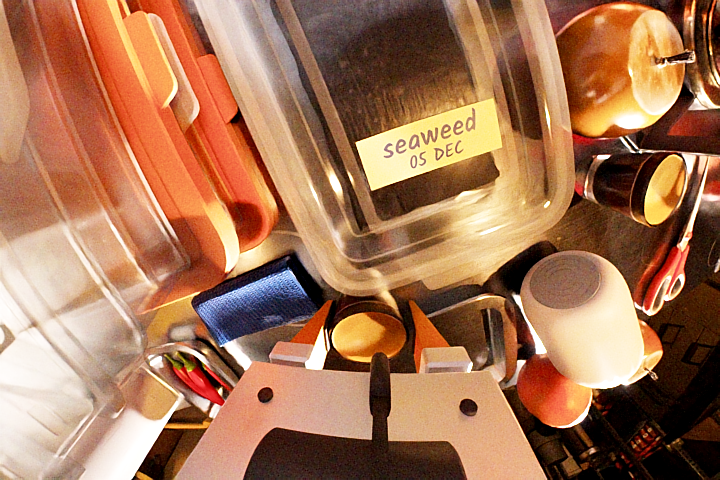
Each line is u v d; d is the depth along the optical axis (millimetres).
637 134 121
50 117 78
